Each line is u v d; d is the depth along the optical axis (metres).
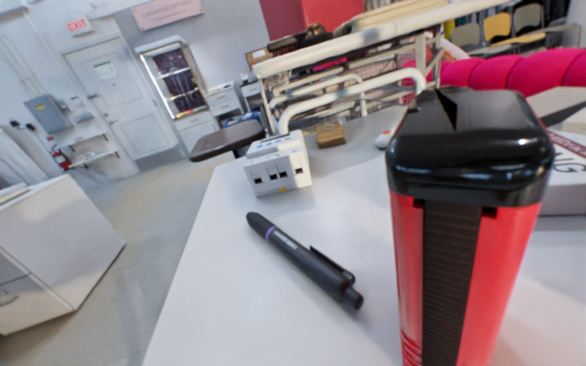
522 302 0.098
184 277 0.174
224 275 0.164
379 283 0.125
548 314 0.091
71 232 1.373
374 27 0.340
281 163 0.237
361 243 0.154
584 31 2.620
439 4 0.370
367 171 0.240
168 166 3.823
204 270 0.175
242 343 0.117
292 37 0.424
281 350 0.109
